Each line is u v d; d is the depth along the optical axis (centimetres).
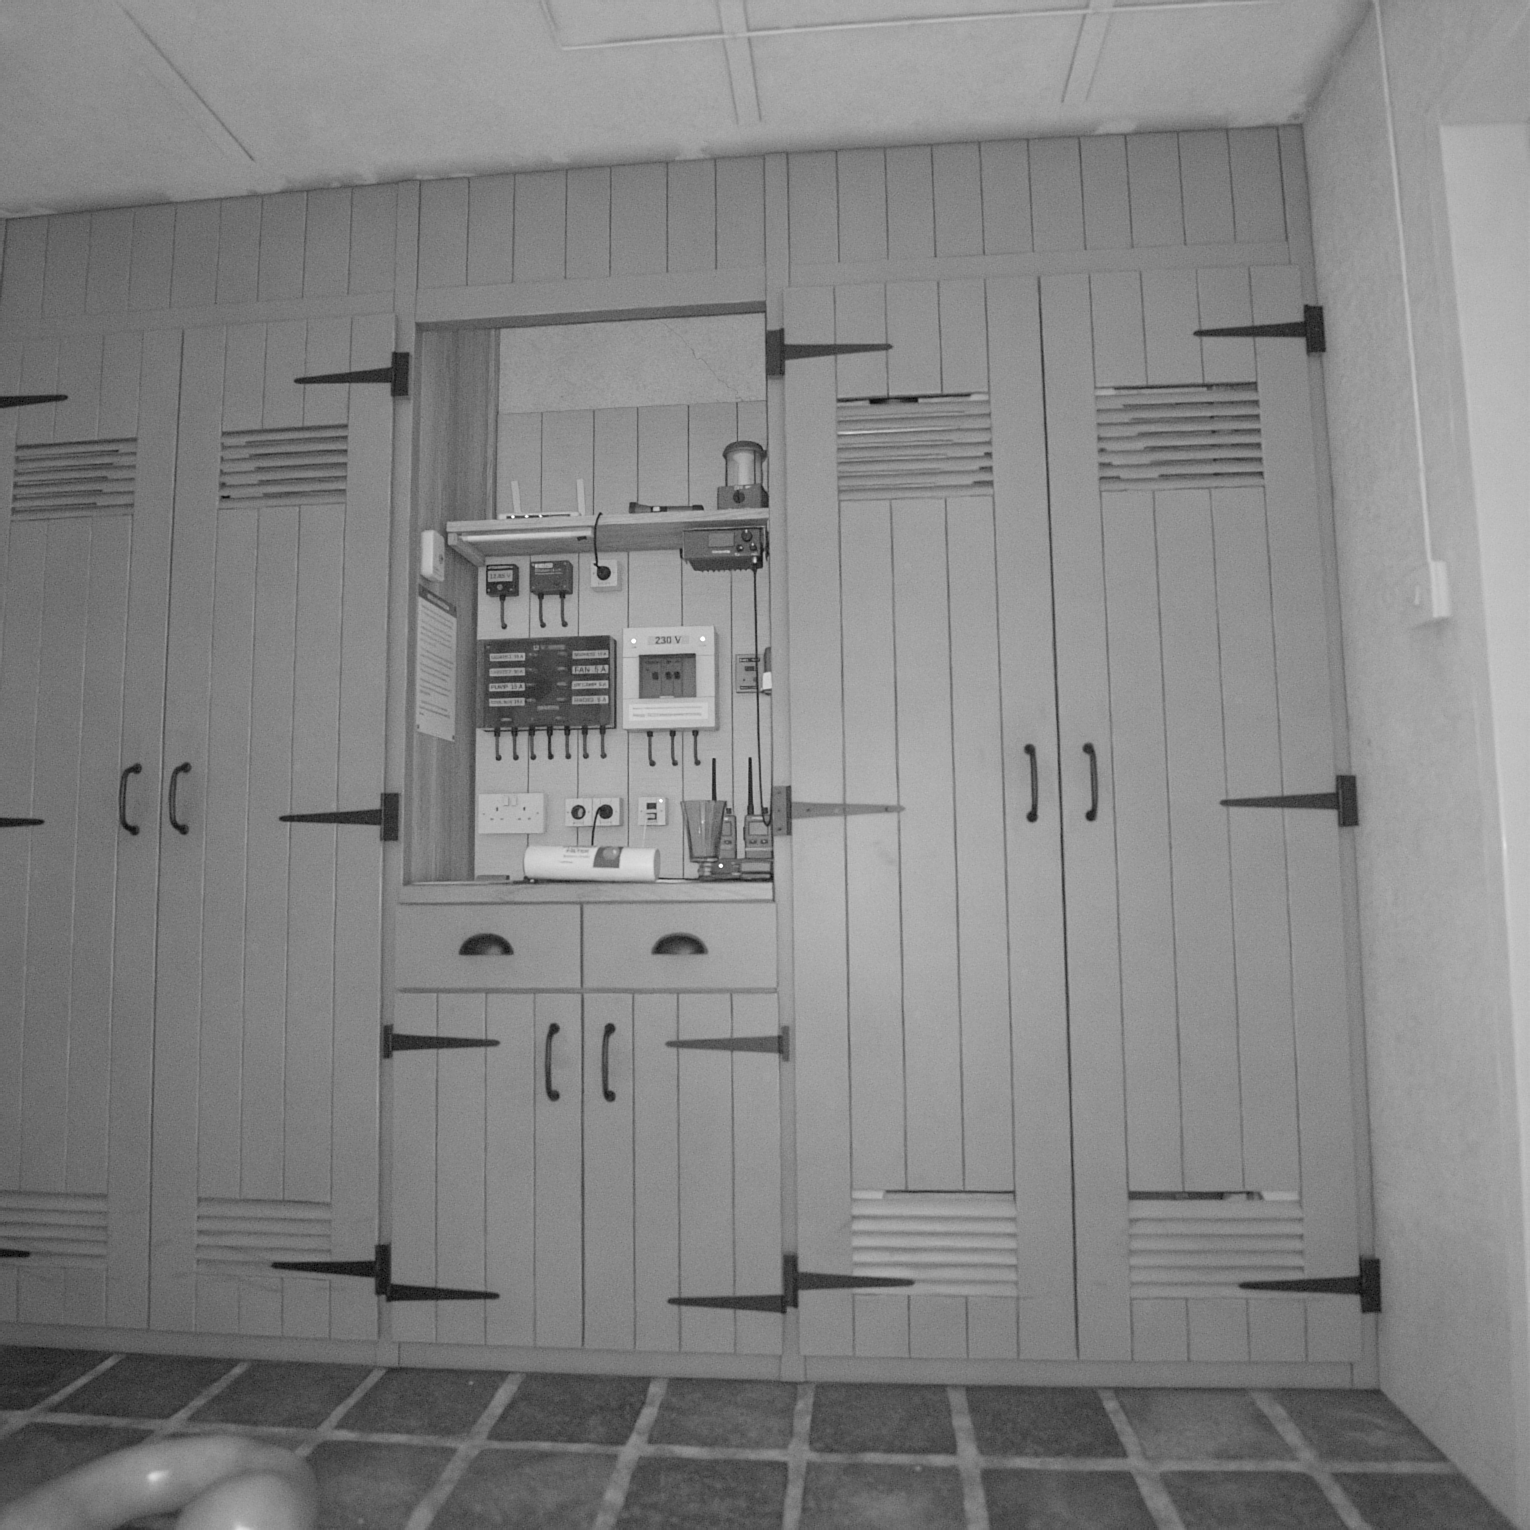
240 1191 201.5
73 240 225.0
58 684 213.6
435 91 193.6
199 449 215.5
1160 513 197.5
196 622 212.1
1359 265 183.4
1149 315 201.0
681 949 195.3
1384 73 170.3
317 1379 192.6
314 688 208.7
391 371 212.4
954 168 209.2
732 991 198.3
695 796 241.1
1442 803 161.9
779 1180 192.8
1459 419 154.3
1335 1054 186.4
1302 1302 183.2
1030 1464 163.3
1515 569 149.3
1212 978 189.4
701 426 260.6
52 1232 203.9
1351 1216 183.8
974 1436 172.0
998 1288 188.3
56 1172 204.7
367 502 211.2
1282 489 196.0
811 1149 192.8
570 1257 194.8
